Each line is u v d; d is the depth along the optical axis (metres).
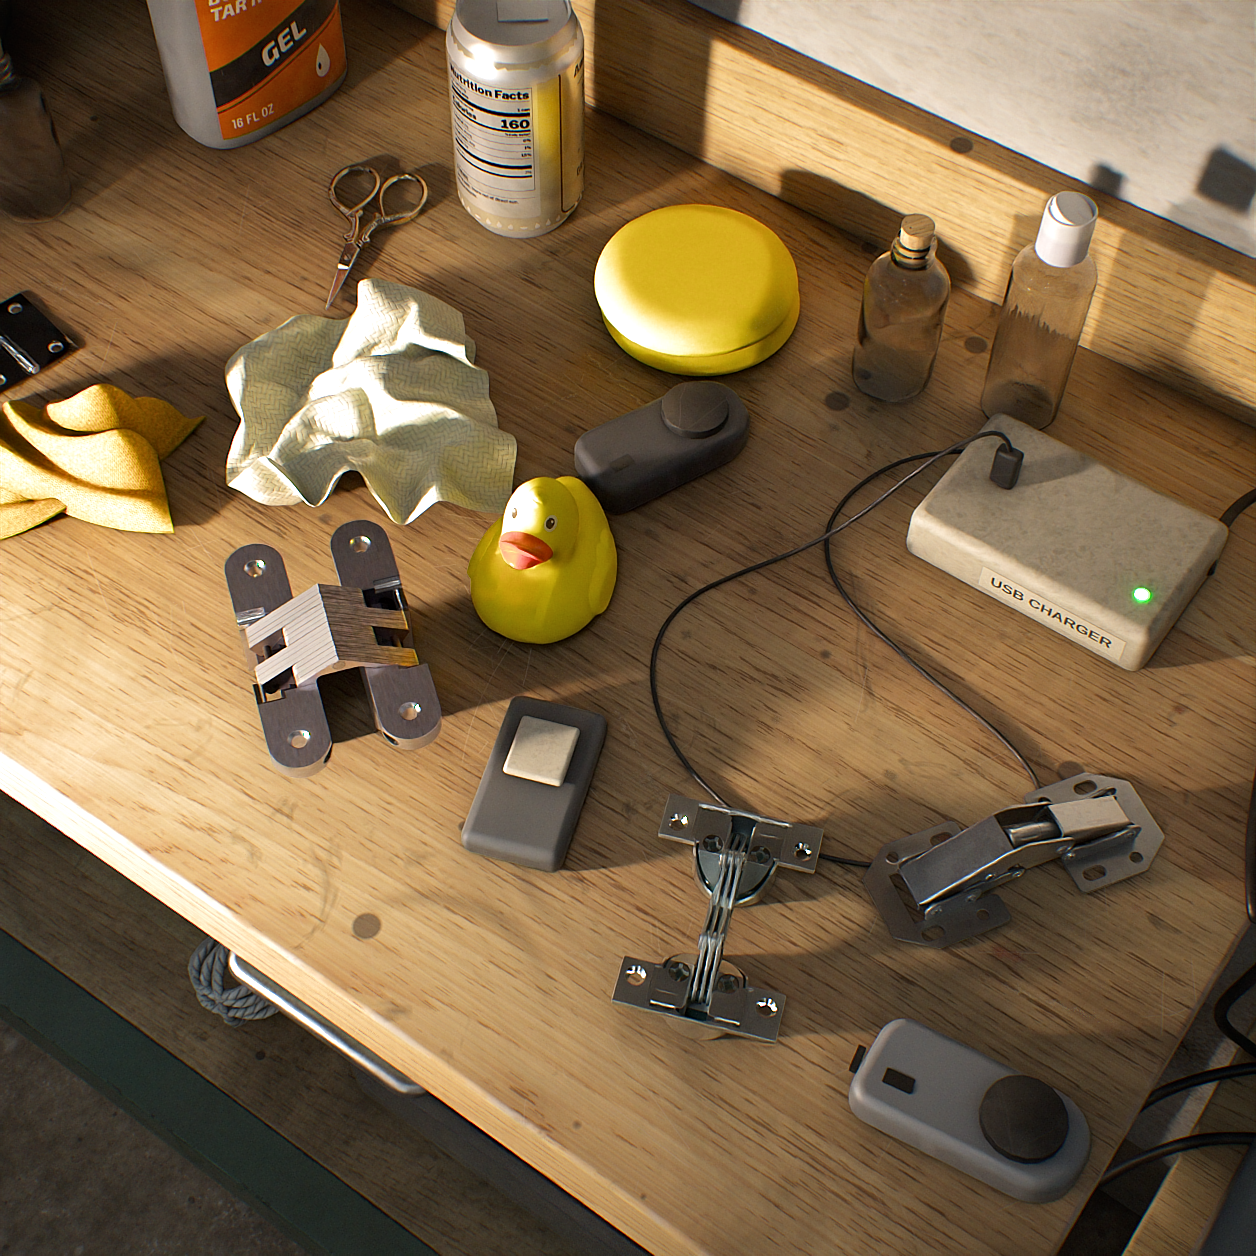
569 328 1.005
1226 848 0.838
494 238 1.040
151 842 0.835
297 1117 1.495
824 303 1.016
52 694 0.877
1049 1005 0.797
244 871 0.828
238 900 0.820
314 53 1.064
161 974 1.560
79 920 1.586
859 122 0.986
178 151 1.074
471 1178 1.470
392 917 0.816
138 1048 1.526
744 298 0.959
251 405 0.945
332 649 0.828
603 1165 0.758
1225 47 0.859
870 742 0.866
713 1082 0.777
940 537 0.899
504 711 0.873
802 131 1.014
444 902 0.820
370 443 0.922
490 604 0.879
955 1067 0.756
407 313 0.951
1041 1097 0.745
